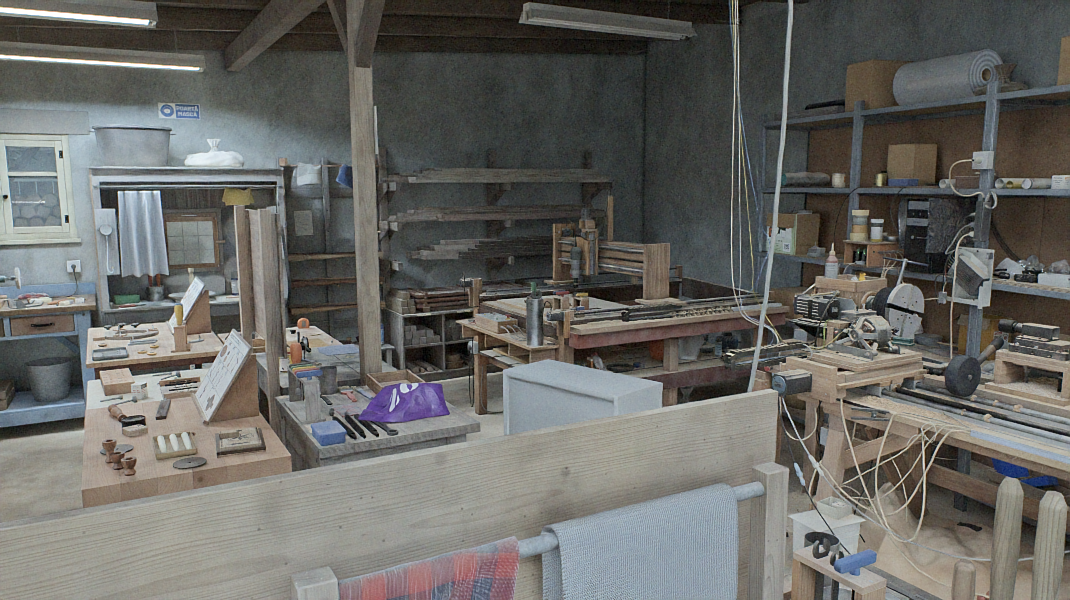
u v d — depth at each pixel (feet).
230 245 20.642
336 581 2.822
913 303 12.135
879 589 4.296
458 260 24.518
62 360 18.955
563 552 3.281
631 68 26.710
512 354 16.405
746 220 21.774
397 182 22.593
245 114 20.974
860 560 4.354
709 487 3.758
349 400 10.599
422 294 22.307
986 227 12.778
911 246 14.236
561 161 25.851
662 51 25.785
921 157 14.929
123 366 12.328
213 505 2.875
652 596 3.527
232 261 20.717
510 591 3.187
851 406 10.925
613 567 3.615
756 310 17.019
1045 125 13.238
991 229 14.282
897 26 16.302
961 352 14.450
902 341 15.321
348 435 9.103
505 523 3.496
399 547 3.259
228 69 20.332
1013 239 13.914
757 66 20.933
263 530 2.976
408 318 23.779
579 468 3.654
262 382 12.885
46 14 11.675
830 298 12.395
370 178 11.075
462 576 3.067
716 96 22.881
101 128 18.039
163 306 18.746
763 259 21.120
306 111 21.726
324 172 21.960
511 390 13.409
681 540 3.584
